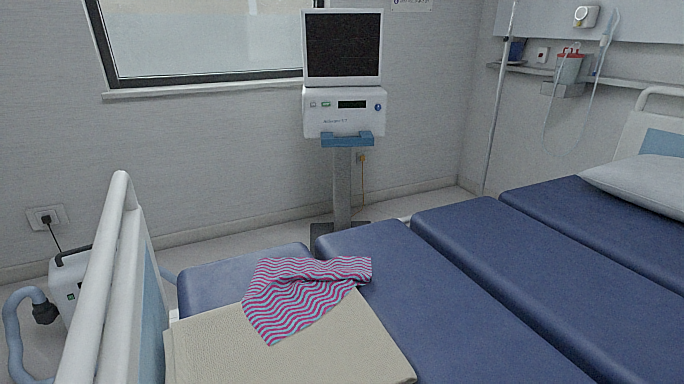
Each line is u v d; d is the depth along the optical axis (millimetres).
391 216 2711
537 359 772
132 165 2082
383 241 1175
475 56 2764
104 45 1886
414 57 2553
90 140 1951
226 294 955
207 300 935
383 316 883
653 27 1699
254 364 739
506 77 2549
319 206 2700
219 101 2137
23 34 1684
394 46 2458
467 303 921
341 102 1684
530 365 759
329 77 1757
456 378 731
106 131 1964
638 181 1329
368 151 2703
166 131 2084
